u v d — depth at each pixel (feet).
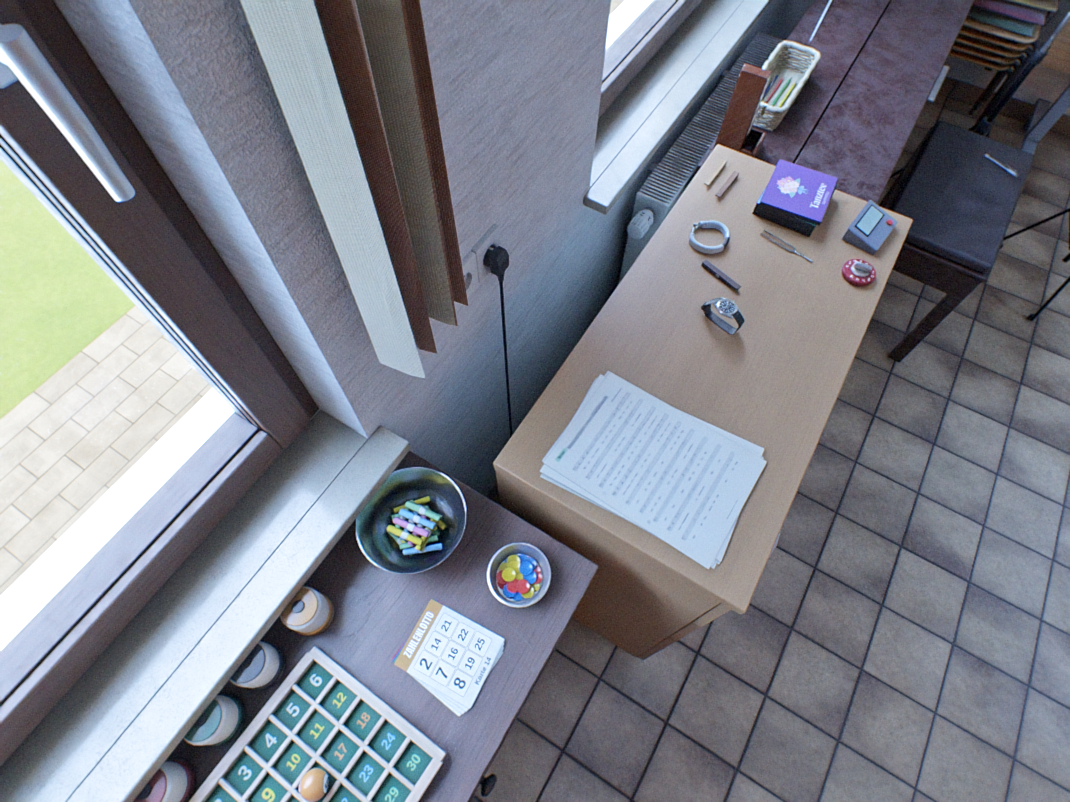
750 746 5.184
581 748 5.168
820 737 5.220
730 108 4.583
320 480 3.036
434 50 2.163
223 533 2.901
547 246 4.121
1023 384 6.978
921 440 6.613
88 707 2.536
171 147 1.704
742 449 3.225
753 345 3.576
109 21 1.363
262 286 2.204
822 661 5.516
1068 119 8.924
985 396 6.889
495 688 2.879
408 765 2.706
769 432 3.297
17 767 2.430
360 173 1.585
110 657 2.630
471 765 2.726
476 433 4.730
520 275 3.940
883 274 3.849
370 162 1.722
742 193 4.197
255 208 1.803
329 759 2.715
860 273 3.779
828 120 5.209
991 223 5.940
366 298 2.119
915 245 5.963
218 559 2.840
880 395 6.894
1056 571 5.929
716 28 5.279
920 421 6.726
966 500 6.280
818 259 3.906
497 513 3.300
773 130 5.125
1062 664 5.518
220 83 1.520
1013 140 9.051
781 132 5.113
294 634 2.991
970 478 6.399
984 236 5.855
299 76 1.375
